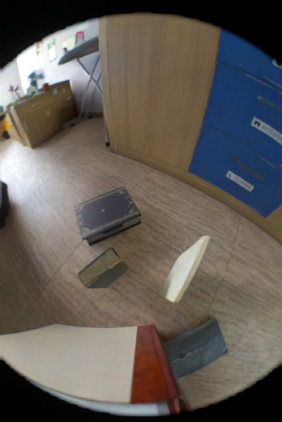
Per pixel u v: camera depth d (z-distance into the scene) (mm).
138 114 440
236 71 133
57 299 313
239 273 370
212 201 545
